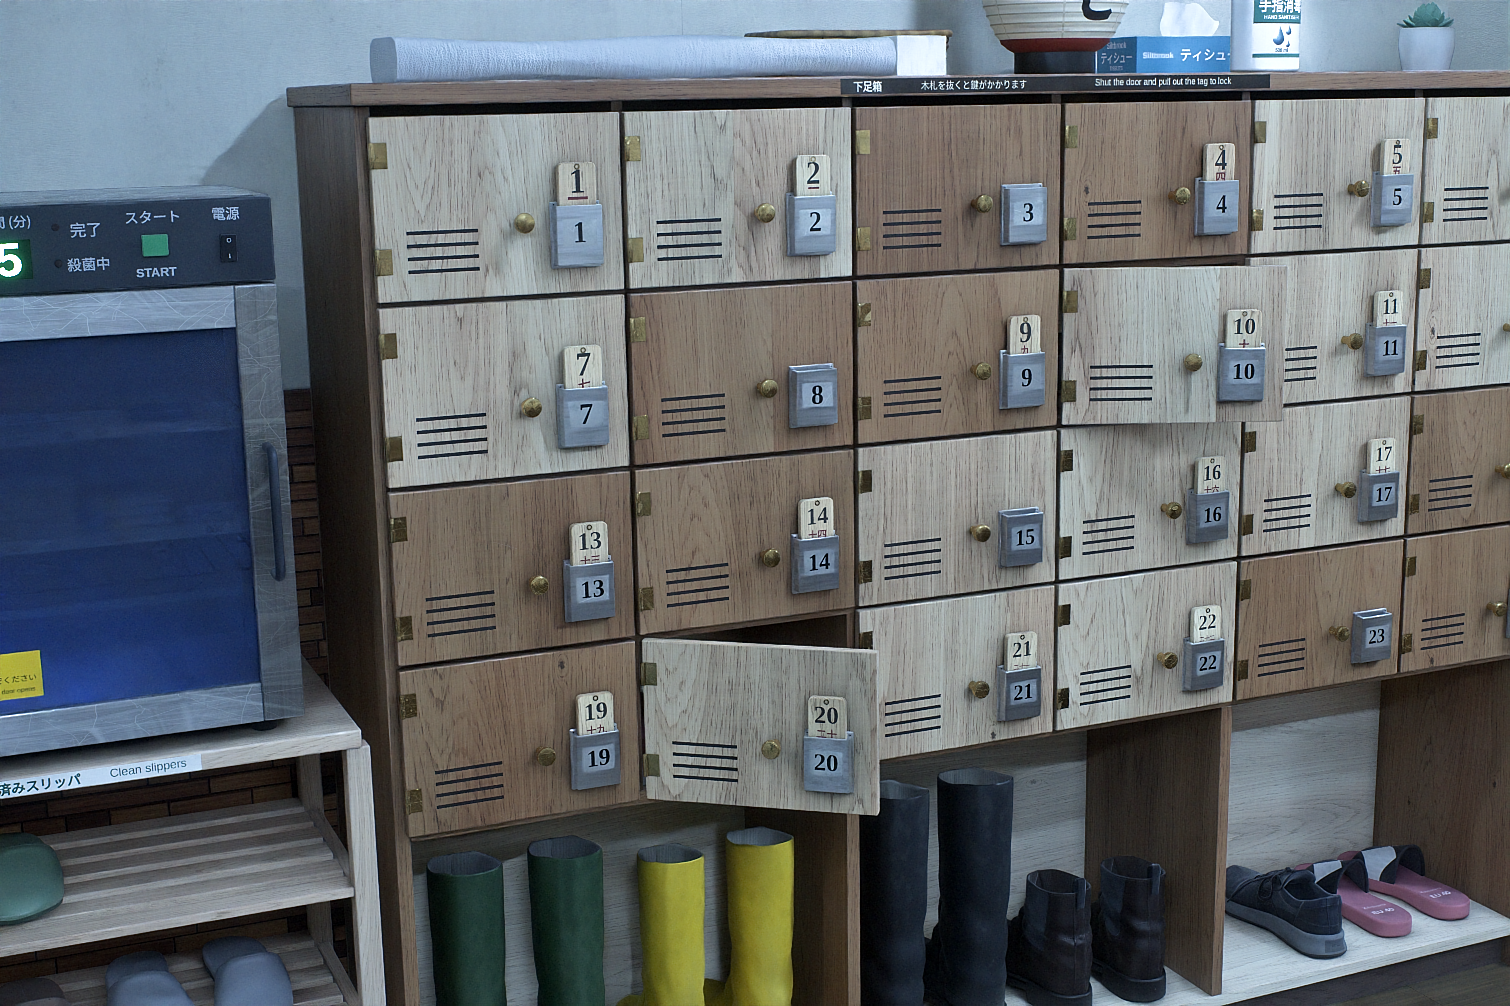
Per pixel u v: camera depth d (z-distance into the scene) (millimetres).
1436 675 3165
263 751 2184
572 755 2325
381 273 2133
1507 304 2791
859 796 2311
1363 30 3061
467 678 2258
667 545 2330
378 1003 2299
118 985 2328
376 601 2240
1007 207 2418
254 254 2091
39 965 2482
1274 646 2730
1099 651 2611
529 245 2196
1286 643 2738
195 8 2359
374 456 2184
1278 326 2497
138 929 2170
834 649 2286
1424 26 2942
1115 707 2638
